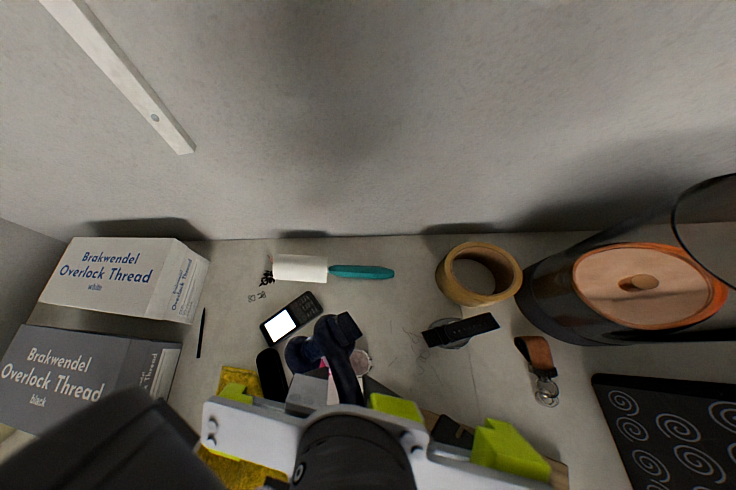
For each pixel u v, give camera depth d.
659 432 0.222
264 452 0.117
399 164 0.278
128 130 0.275
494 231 0.391
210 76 0.207
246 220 0.450
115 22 0.178
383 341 0.370
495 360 0.323
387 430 0.102
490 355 0.327
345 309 0.406
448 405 0.317
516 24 0.155
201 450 0.373
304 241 0.486
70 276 0.455
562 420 0.283
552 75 0.179
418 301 0.380
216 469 0.349
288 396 0.126
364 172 0.296
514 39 0.162
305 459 0.093
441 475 0.098
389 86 0.199
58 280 0.460
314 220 0.422
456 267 0.385
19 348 0.412
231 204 0.402
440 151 0.254
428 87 0.196
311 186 0.334
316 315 0.403
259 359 0.385
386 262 0.421
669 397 0.214
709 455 0.191
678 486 0.210
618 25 0.150
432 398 0.325
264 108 0.230
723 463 0.184
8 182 0.415
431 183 0.302
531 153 0.244
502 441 0.104
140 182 0.370
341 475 0.079
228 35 0.178
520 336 0.320
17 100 0.253
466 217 0.362
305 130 0.248
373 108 0.218
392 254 0.424
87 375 0.350
